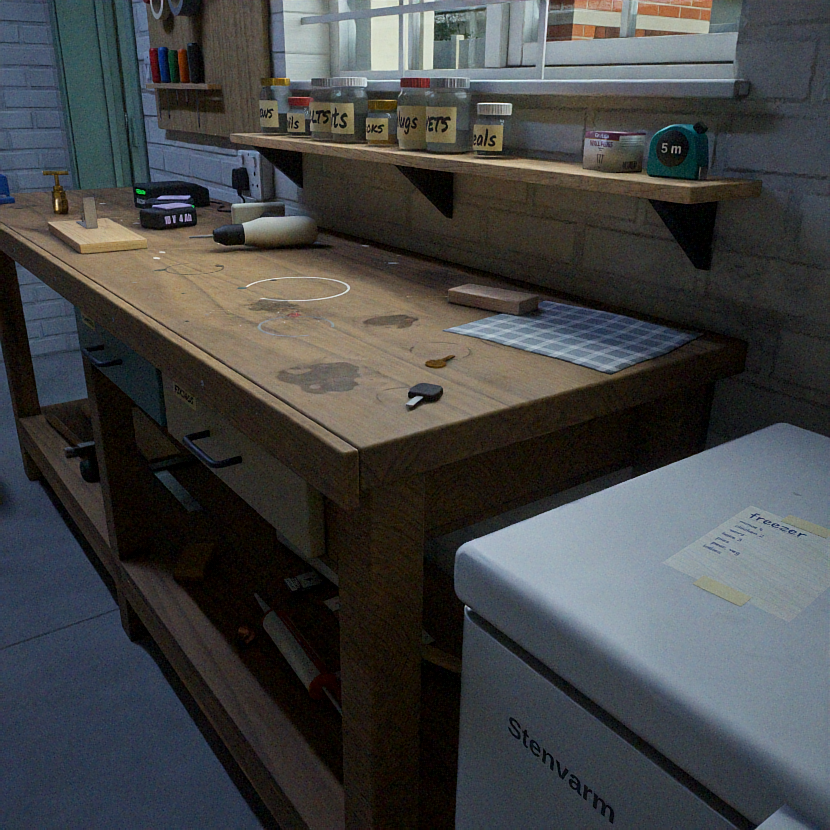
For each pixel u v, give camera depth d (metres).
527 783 0.673
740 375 1.104
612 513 0.735
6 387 3.465
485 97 1.390
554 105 1.269
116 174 3.624
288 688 1.426
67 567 2.177
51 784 1.501
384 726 0.926
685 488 0.783
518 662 0.647
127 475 1.750
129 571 1.764
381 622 0.870
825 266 0.978
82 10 3.356
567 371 0.951
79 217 2.015
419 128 1.401
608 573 0.643
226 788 1.497
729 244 1.076
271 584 1.724
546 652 0.609
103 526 1.943
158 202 2.005
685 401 1.084
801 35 0.944
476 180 1.454
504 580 0.639
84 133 3.504
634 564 0.656
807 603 0.607
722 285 1.097
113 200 2.322
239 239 1.611
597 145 1.105
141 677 1.775
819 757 0.467
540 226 1.349
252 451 0.972
